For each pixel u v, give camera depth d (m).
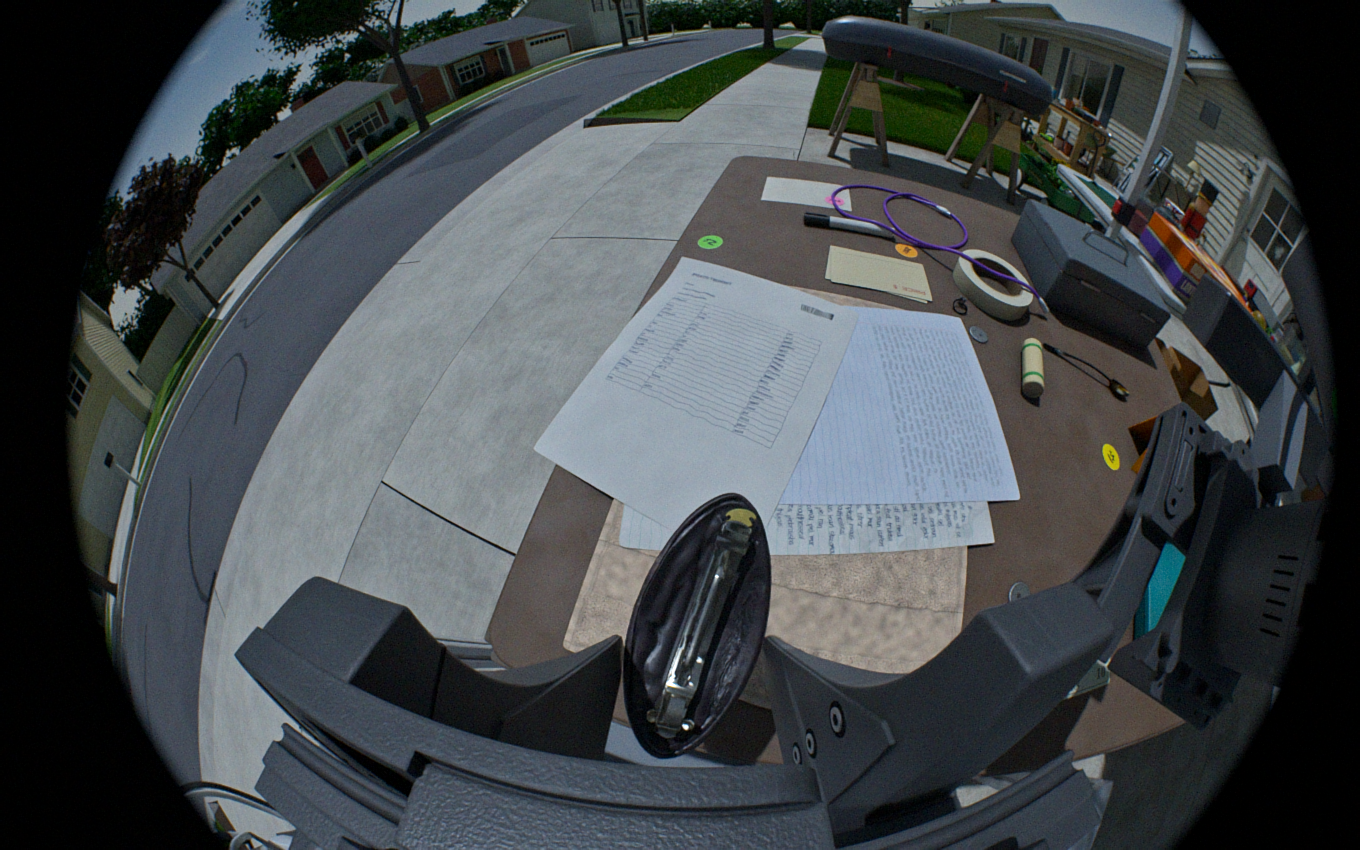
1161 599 0.162
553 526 0.284
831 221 0.458
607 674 0.100
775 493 0.278
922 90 4.170
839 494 0.273
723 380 0.336
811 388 0.323
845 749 0.052
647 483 0.292
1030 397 0.304
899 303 0.382
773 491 0.279
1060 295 0.348
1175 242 0.326
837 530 0.260
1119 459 0.252
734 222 0.487
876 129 2.325
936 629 0.212
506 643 0.236
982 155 1.738
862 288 0.398
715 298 0.395
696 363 0.349
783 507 0.273
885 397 0.313
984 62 1.205
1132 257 0.319
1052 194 1.592
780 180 0.557
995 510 0.254
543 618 0.246
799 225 0.474
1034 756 0.140
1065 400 0.298
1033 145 2.871
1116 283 0.283
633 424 0.321
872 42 1.419
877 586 0.236
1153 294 0.271
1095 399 0.294
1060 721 0.148
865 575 0.241
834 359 0.339
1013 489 0.259
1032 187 2.170
